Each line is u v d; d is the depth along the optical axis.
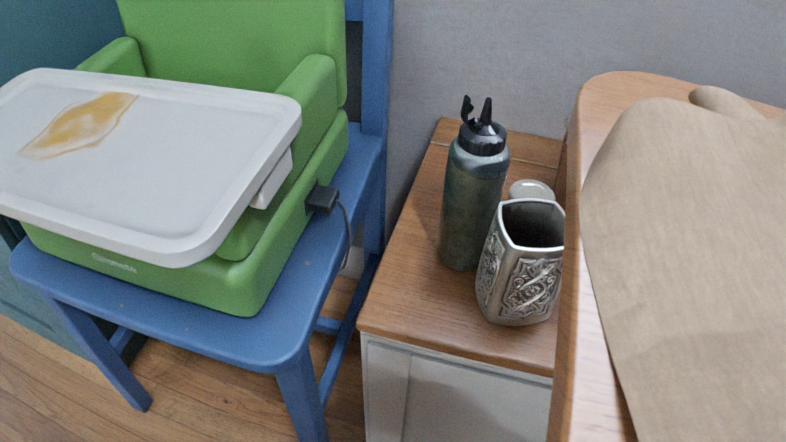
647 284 0.156
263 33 0.555
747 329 0.134
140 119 0.425
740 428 0.107
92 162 0.377
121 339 0.744
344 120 0.631
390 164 0.867
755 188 0.171
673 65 0.603
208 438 0.814
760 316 0.136
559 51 0.644
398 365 0.535
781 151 0.182
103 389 0.862
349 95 0.794
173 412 0.844
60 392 0.843
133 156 0.383
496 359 0.462
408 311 0.497
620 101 0.257
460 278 0.530
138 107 0.440
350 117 0.823
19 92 0.469
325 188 0.561
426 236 0.575
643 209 0.172
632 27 0.589
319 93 0.517
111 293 0.499
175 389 0.880
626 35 0.599
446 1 0.644
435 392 0.568
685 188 0.169
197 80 0.626
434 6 0.654
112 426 0.807
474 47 0.678
